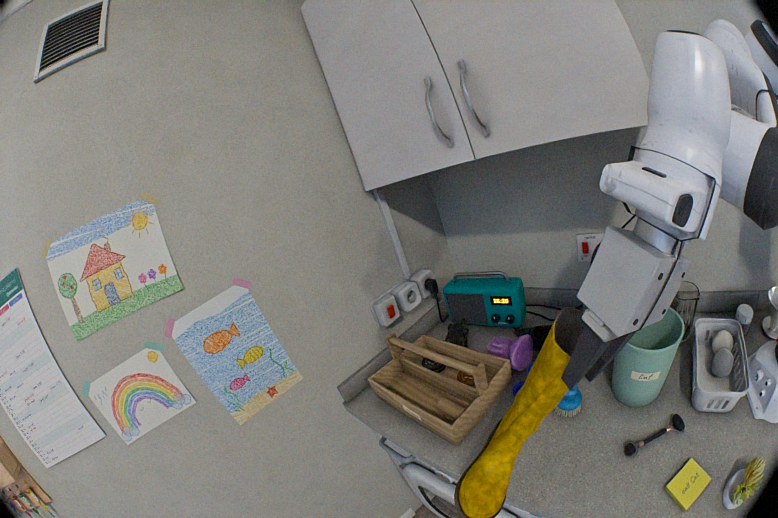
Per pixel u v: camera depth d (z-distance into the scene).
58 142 0.272
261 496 0.542
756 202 0.065
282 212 0.648
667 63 0.092
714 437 0.134
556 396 0.252
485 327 0.849
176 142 0.475
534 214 0.753
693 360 0.301
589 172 0.577
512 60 0.353
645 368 0.307
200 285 0.519
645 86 0.217
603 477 0.256
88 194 0.345
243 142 0.579
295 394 0.649
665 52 0.090
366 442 0.789
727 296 0.306
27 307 0.223
